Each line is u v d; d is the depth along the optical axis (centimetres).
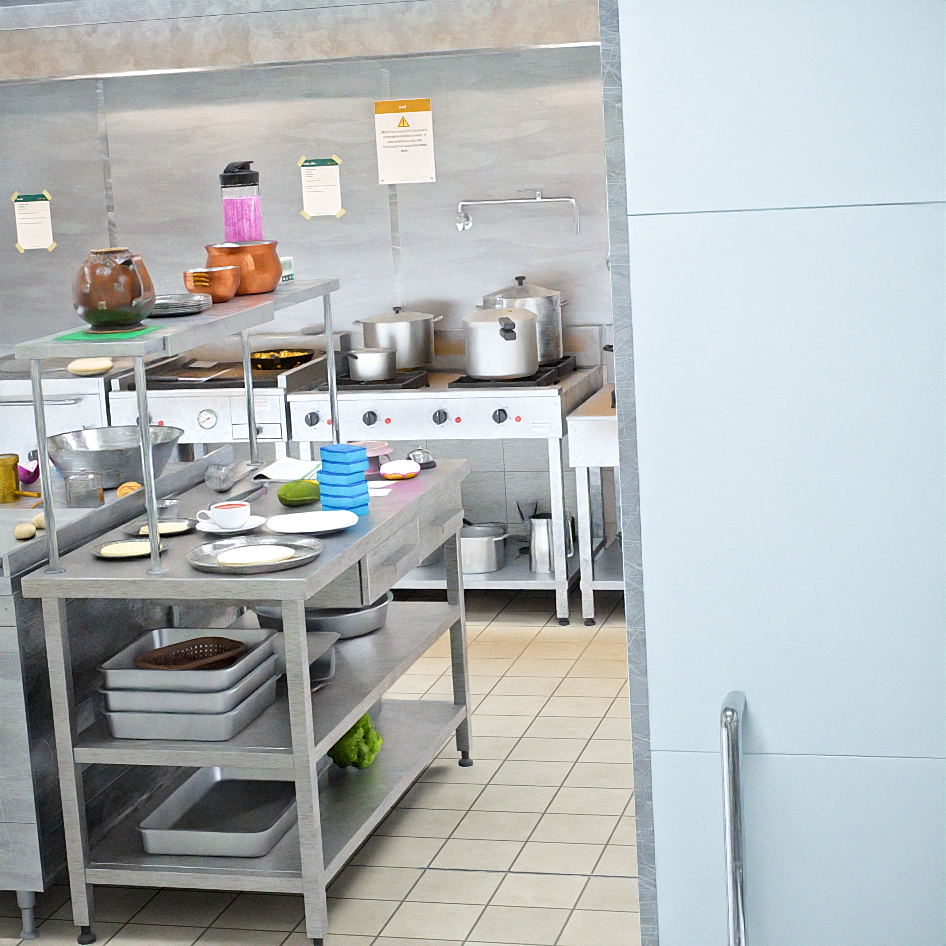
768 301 181.5
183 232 789.0
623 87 181.1
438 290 767.5
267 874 443.1
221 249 511.3
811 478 183.6
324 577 434.0
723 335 183.1
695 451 185.8
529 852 495.5
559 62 739.3
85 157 793.3
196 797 492.5
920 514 181.7
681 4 178.4
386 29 651.9
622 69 180.8
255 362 750.6
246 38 664.3
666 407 185.7
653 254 183.3
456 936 448.7
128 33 674.2
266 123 772.0
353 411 704.3
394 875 486.0
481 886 476.1
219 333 461.3
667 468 186.8
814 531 184.5
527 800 531.8
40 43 682.8
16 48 685.3
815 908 191.3
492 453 774.5
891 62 174.9
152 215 790.9
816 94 177.0
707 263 182.2
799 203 179.2
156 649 461.3
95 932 462.7
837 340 180.6
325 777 494.8
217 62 668.4
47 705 459.3
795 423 183.0
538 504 773.8
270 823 455.6
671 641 189.9
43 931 465.0
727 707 185.6
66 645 445.4
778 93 177.8
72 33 679.2
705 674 189.7
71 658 471.2
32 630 452.6
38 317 811.6
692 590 188.4
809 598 185.8
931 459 180.5
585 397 724.9
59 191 798.8
